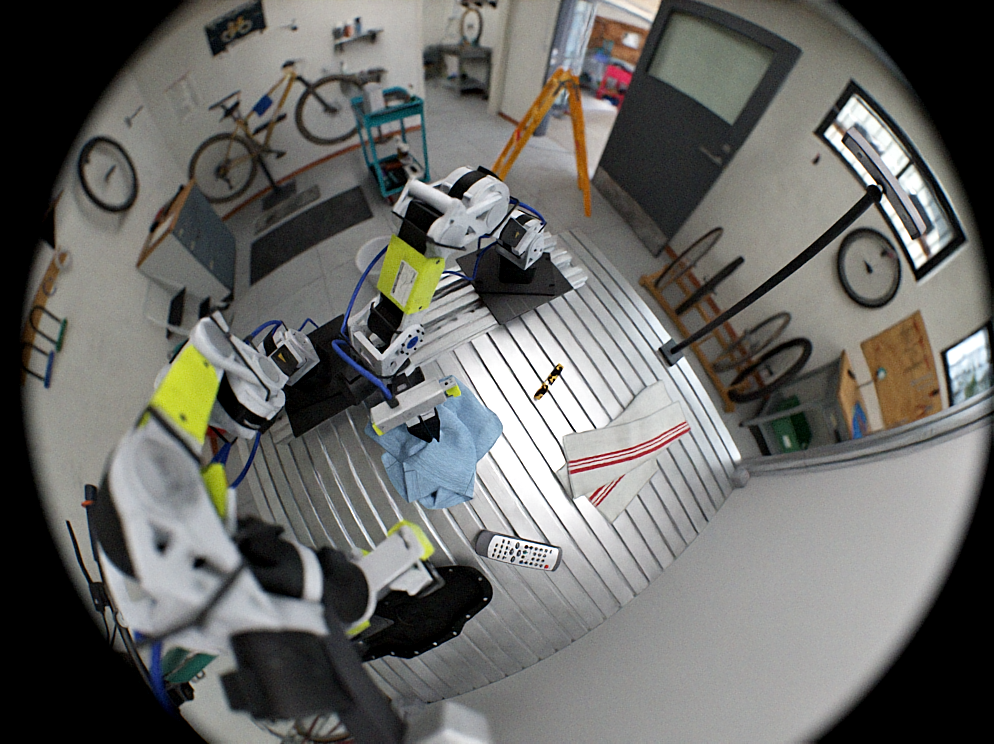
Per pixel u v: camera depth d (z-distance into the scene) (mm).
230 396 163
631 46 2553
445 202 236
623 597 427
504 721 201
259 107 893
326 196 1923
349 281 1628
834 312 921
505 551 433
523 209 2023
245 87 789
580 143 1474
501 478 513
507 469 510
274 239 1701
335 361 485
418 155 2223
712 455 561
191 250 899
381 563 155
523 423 544
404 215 264
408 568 157
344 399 472
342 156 2188
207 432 965
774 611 159
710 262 1741
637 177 1765
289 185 1969
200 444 84
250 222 1767
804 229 912
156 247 630
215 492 80
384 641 338
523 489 499
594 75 3554
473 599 402
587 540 473
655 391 589
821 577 133
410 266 282
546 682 285
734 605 233
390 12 928
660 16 602
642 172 1693
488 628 385
